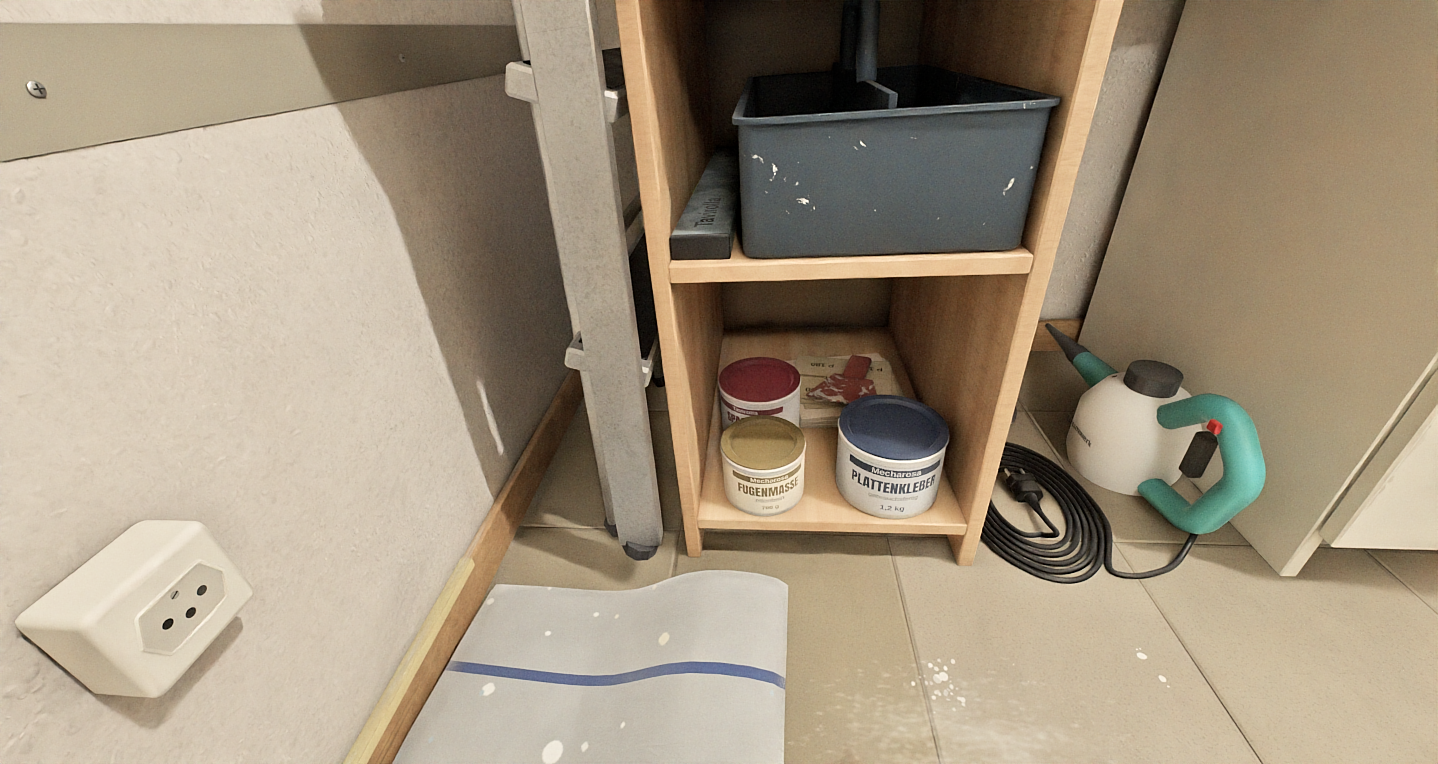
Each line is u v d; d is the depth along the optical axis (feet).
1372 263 1.577
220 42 1.112
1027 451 2.477
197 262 1.066
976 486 1.808
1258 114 1.938
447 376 1.883
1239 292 2.026
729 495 2.037
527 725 1.556
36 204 0.833
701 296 2.220
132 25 0.958
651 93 1.318
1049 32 1.305
